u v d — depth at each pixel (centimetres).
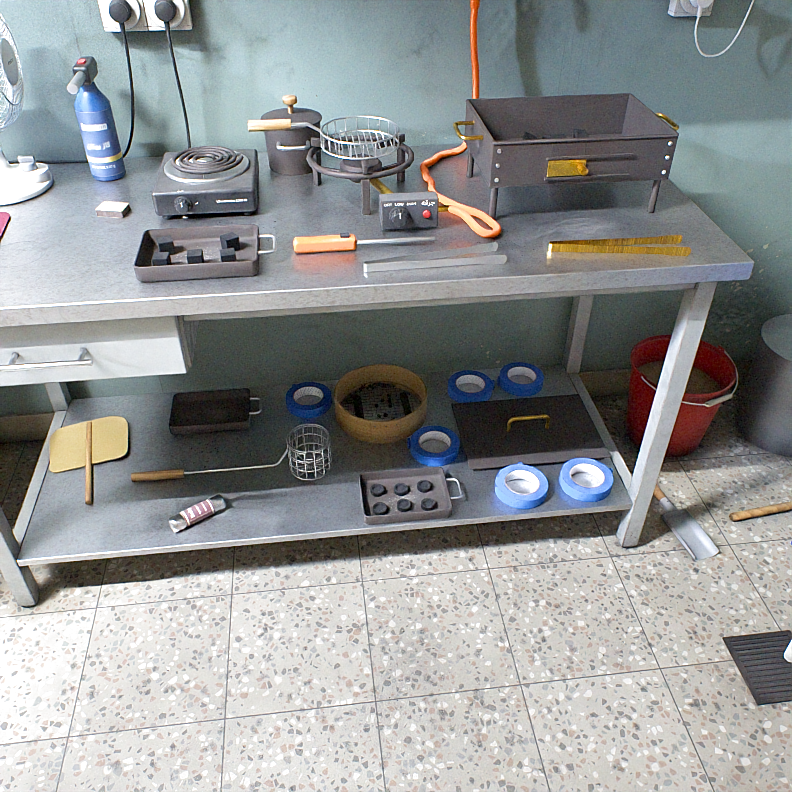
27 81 156.5
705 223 141.7
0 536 153.9
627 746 145.0
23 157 150.0
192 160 145.6
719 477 202.3
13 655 160.0
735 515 188.9
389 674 156.7
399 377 203.9
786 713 150.3
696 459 207.7
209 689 154.0
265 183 155.8
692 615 168.2
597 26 163.7
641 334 218.1
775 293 214.9
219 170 141.9
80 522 168.0
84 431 190.8
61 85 157.7
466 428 190.7
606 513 192.0
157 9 144.7
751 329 222.1
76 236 136.9
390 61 162.9
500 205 147.7
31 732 146.9
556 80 169.8
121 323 124.5
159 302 120.6
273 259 130.3
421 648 161.5
